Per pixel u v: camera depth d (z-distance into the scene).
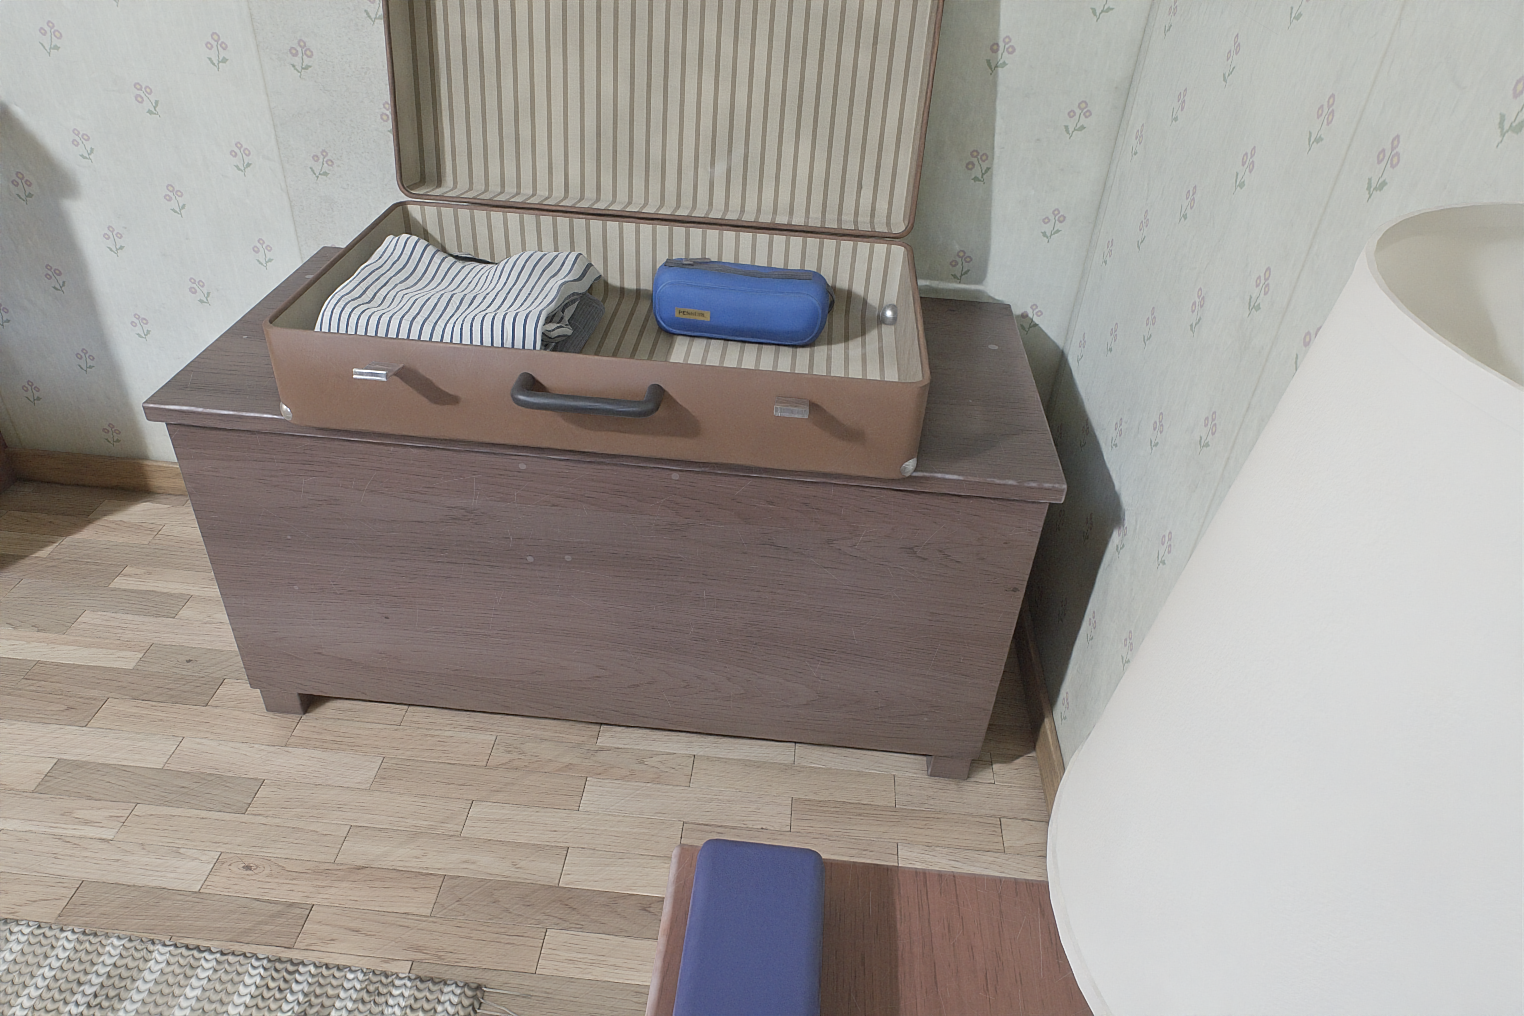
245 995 0.994
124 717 1.274
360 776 1.221
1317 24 0.758
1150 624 0.984
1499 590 0.181
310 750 1.249
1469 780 0.191
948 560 1.063
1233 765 0.238
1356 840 0.211
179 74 1.280
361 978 1.015
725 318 1.151
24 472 1.652
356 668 1.223
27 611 1.418
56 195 1.386
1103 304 1.233
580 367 0.929
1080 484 1.261
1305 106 0.765
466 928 1.070
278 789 1.199
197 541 1.564
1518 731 0.183
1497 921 0.194
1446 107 0.593
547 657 1.189
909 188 1.225
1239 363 0.839
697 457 0.976
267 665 1.232
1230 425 0.845
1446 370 0.187
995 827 1.214
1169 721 0.264
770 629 1.137
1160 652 0.281
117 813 1.160
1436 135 0.600
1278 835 0.227
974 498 1.016
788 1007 0.412
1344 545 0.209
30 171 1.369
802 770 1.268
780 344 1.185
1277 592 0.227
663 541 1.077
